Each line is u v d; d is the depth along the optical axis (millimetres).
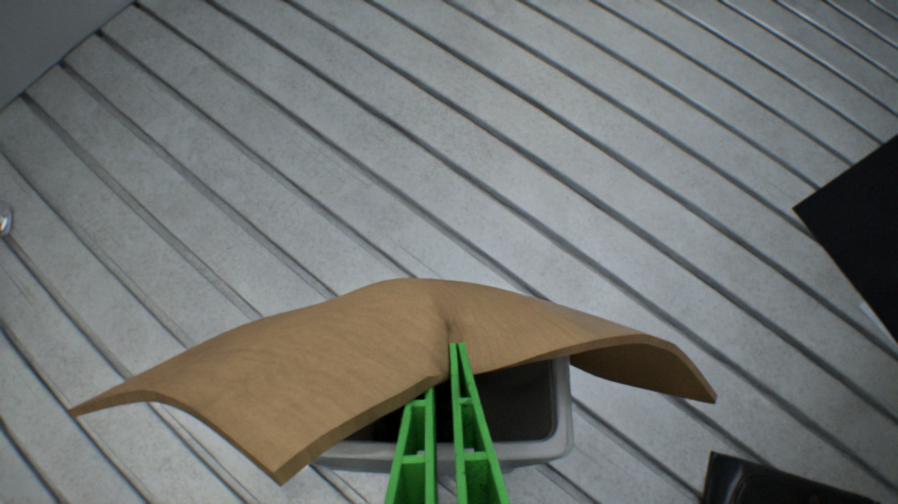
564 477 474
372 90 621
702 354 514
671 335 521
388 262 557
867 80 648
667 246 556
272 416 119
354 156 588
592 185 580
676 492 468
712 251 554
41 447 469
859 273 547
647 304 541
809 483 443
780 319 528
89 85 638
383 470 405
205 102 613
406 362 135
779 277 545
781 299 536
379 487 467
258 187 573
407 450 124
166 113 607
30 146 590
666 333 522
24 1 556
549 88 626
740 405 496
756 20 680
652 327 524
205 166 582
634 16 672
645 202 574
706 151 599
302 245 549
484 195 573
